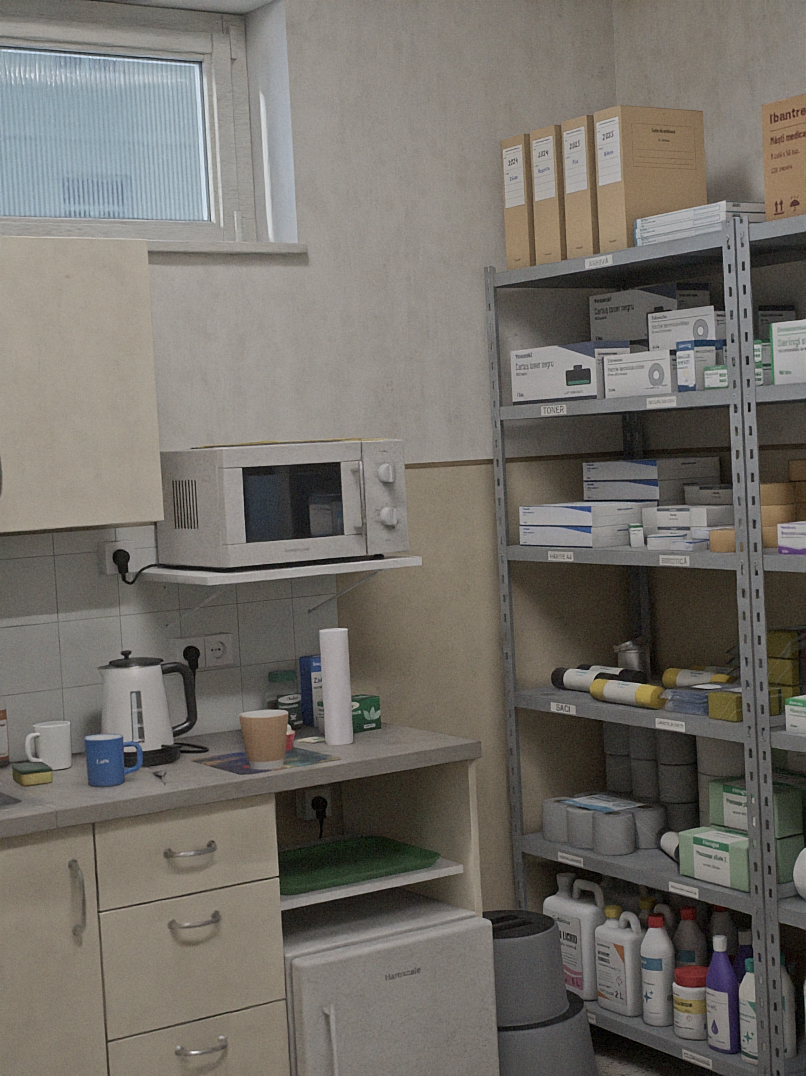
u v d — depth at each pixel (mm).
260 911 3654
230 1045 3622
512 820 4660
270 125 4403
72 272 3692
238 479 3815
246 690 4263
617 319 4614
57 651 4005
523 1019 4147
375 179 4448
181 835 3556
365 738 4026
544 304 4735
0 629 3933
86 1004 3452
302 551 3901
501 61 4650
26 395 3642
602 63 4830
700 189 4278
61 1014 3425
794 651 4060
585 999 4513
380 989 3730
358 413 4430
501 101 4651
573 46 4776
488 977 3879
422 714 4545
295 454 3889
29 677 3971
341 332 4401
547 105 4732
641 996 4376
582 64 4793
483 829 4652
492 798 4666
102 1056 3472
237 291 4245
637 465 4515
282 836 4331
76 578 4027
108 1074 3486
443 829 4030
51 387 3671
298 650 4338
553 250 4395
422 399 4532
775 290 4407
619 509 4391
